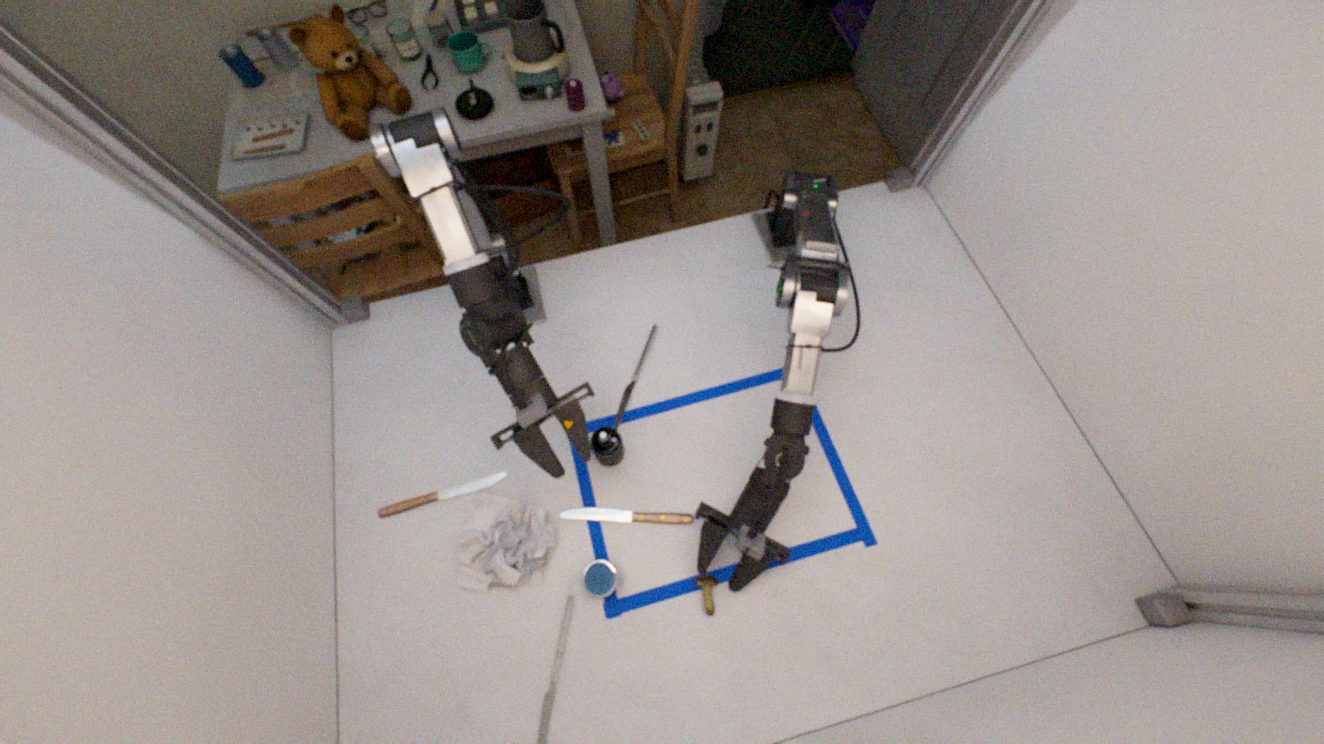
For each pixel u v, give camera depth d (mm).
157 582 527
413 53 1480
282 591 696
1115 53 672
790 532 818
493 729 727
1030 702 617
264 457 727
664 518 826
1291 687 496
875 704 722
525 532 826
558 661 749
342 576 816
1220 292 626
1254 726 454
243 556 645
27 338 465
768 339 955
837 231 910
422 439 903
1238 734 449
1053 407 883
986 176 924
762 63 2517
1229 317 623
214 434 649
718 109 1798
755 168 2250
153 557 529
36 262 489
